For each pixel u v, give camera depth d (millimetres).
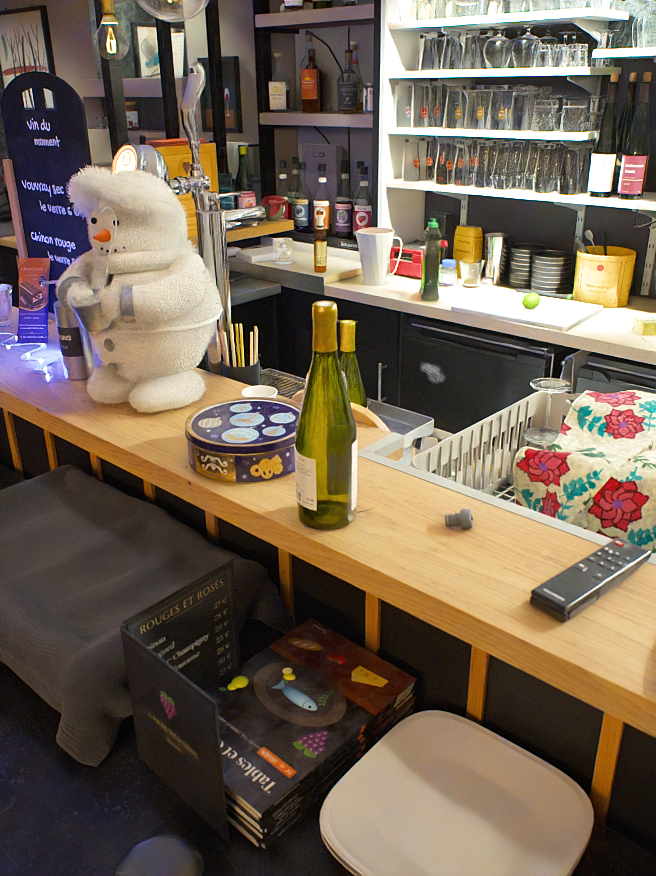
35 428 1726
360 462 1212
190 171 1651
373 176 2928
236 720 1016
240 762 953
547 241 2844
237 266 3191
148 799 973
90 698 1015
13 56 4775
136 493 1511
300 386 1952
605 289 2525
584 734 949
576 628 838
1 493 1442
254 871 882
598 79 2537
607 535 1193
